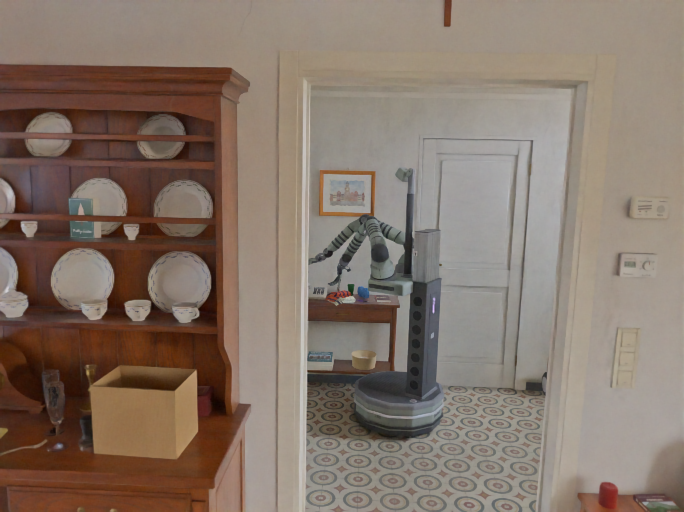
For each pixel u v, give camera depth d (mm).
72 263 1970
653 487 2044
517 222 4332
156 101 1678
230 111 1787
